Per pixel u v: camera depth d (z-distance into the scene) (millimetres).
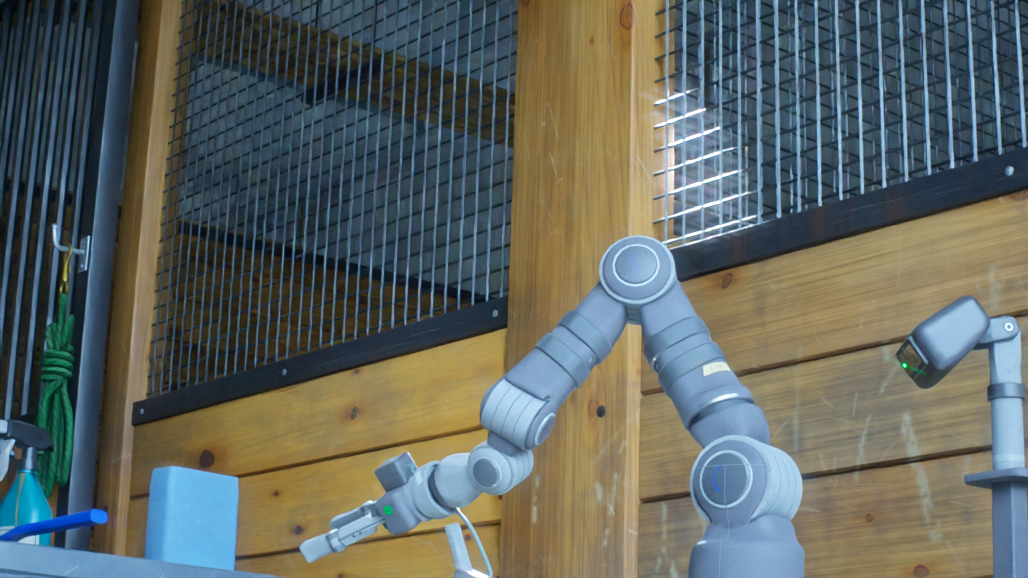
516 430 1429
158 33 3517
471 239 8854
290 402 2926
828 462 2045
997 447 1624
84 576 2114
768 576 1342
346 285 2897
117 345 3390
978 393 1904
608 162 2406
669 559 2208
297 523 2844
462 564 1494
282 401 2945
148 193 3434
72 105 3646
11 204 3778
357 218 9656
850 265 2077
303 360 2908
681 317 1445
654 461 2260
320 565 2773
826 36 7295
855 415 2028
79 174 3542
